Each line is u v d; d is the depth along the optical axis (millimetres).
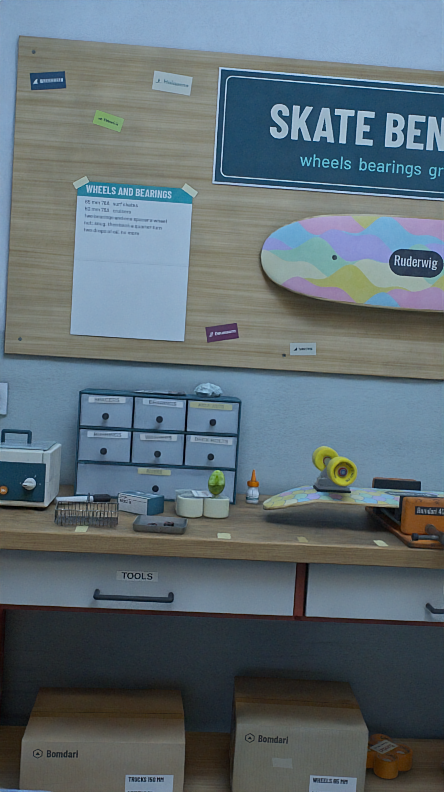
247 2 2001
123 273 2006
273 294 2034
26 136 1975
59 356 2012
